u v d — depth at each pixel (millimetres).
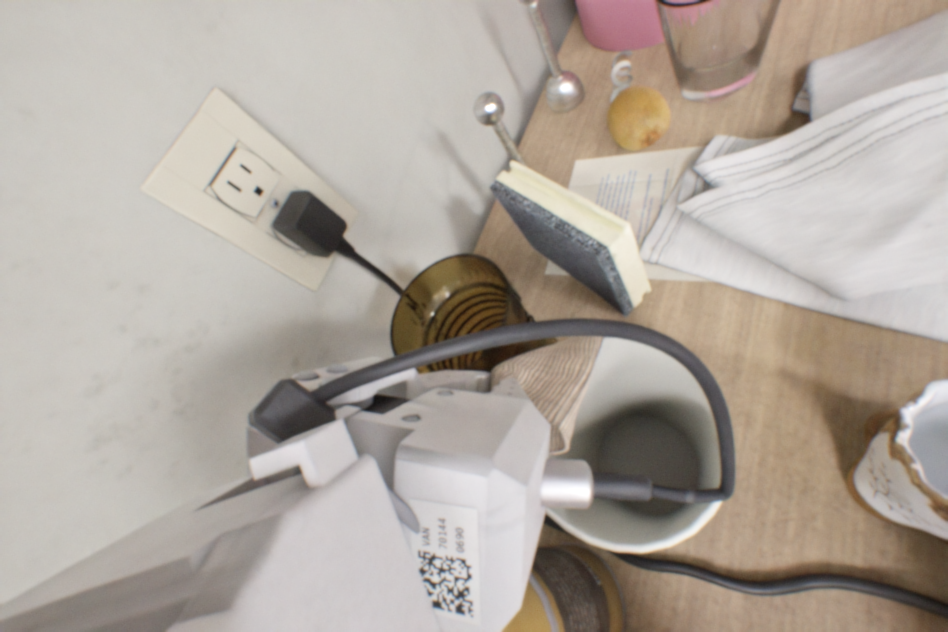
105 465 214
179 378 234
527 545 81
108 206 199
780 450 228
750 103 332
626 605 230
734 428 242
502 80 439
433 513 75
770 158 273
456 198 407
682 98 367
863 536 201
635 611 227
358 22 291
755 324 261
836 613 195
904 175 222
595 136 397
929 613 185
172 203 214
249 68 239
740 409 245
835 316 243
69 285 193
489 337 64
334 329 314
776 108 320
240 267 251
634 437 260
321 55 272
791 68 329
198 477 250
